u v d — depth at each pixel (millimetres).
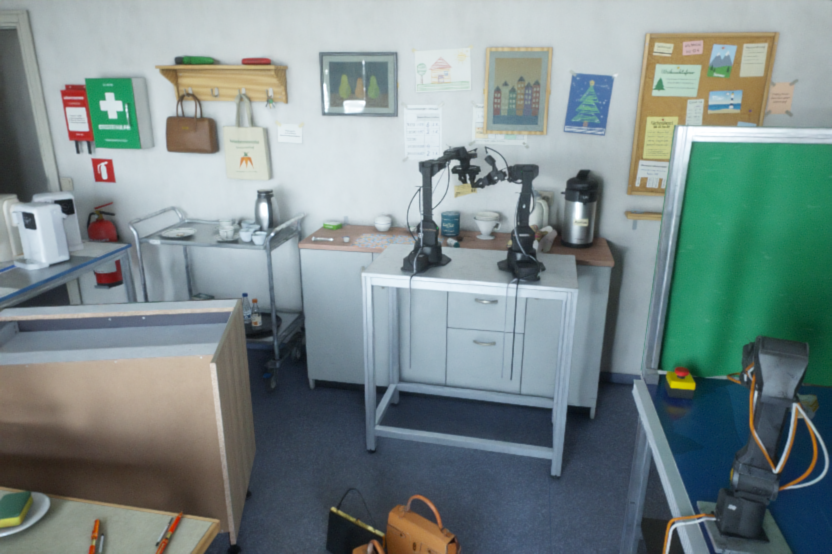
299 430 3065
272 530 2395
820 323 1847
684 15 2897
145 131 3560
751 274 1840
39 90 3665
